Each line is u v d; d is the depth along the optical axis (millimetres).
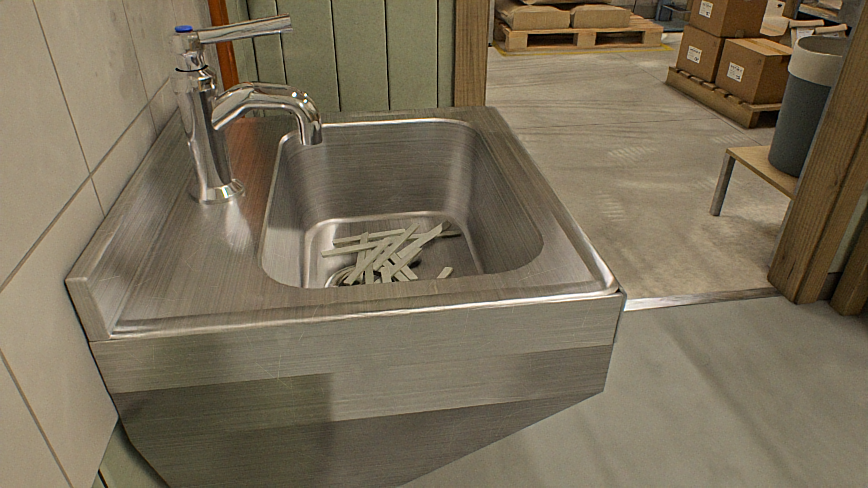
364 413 441
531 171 576
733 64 3144
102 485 396
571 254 453
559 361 440
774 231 2172
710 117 3192
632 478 1285
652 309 1786
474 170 692
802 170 1795
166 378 395
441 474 1297
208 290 415
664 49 4434
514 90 3591
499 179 590
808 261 1728
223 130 509
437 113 720
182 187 551
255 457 473
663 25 4963
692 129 3042
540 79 3783
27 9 329
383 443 485
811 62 1777
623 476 1290
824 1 5095
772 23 5242
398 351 410
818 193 1665
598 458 1331
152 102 532
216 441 441
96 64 417
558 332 422
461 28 1223
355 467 518
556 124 3103
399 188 737
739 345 1647
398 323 397
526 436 1384
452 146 714
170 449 442
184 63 469
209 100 486
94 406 375
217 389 409
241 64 1049
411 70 1270
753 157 2081
